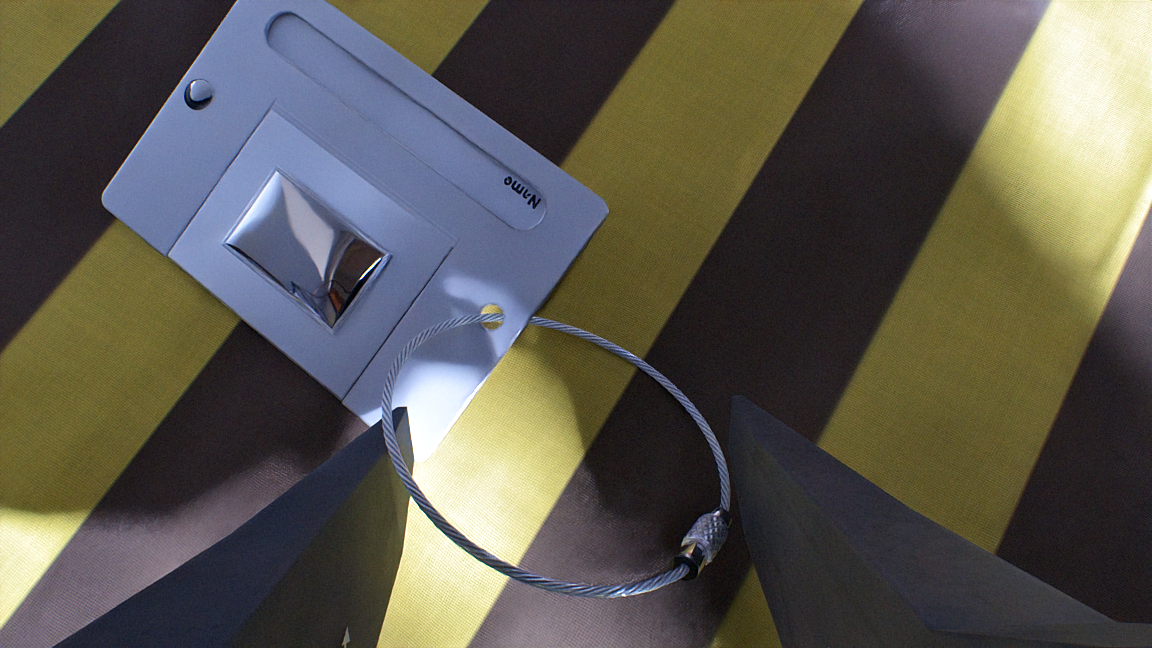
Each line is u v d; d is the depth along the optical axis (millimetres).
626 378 142
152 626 74
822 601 93
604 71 162
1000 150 155
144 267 150
